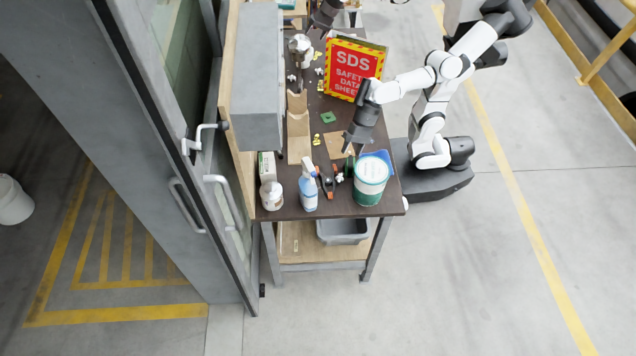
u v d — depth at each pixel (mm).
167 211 1204
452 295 2091
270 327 2000
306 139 1617
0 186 2272
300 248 1980
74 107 815
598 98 2968
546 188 2492
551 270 2169
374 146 1607
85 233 2328
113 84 768
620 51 3111
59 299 2096
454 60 1284
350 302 2071
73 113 830
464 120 2849
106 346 1954
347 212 1420
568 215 2374
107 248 2269
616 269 2175
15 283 2153
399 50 3341
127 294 2108
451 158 2286
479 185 2509
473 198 2451
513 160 2627
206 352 1933
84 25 658
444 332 1980
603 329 1992
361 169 1330
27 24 654
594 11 3330
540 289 2107
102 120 852
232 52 1072
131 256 2238
